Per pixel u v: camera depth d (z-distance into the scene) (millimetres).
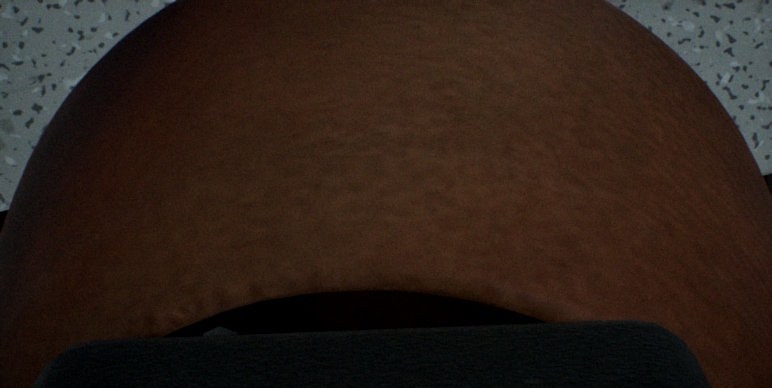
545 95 165
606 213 155
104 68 188
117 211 159
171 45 180
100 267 155
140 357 83
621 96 172
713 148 178
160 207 156
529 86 166
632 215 157
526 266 146
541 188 154
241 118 161
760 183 190
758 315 164
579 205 154
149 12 435
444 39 169
